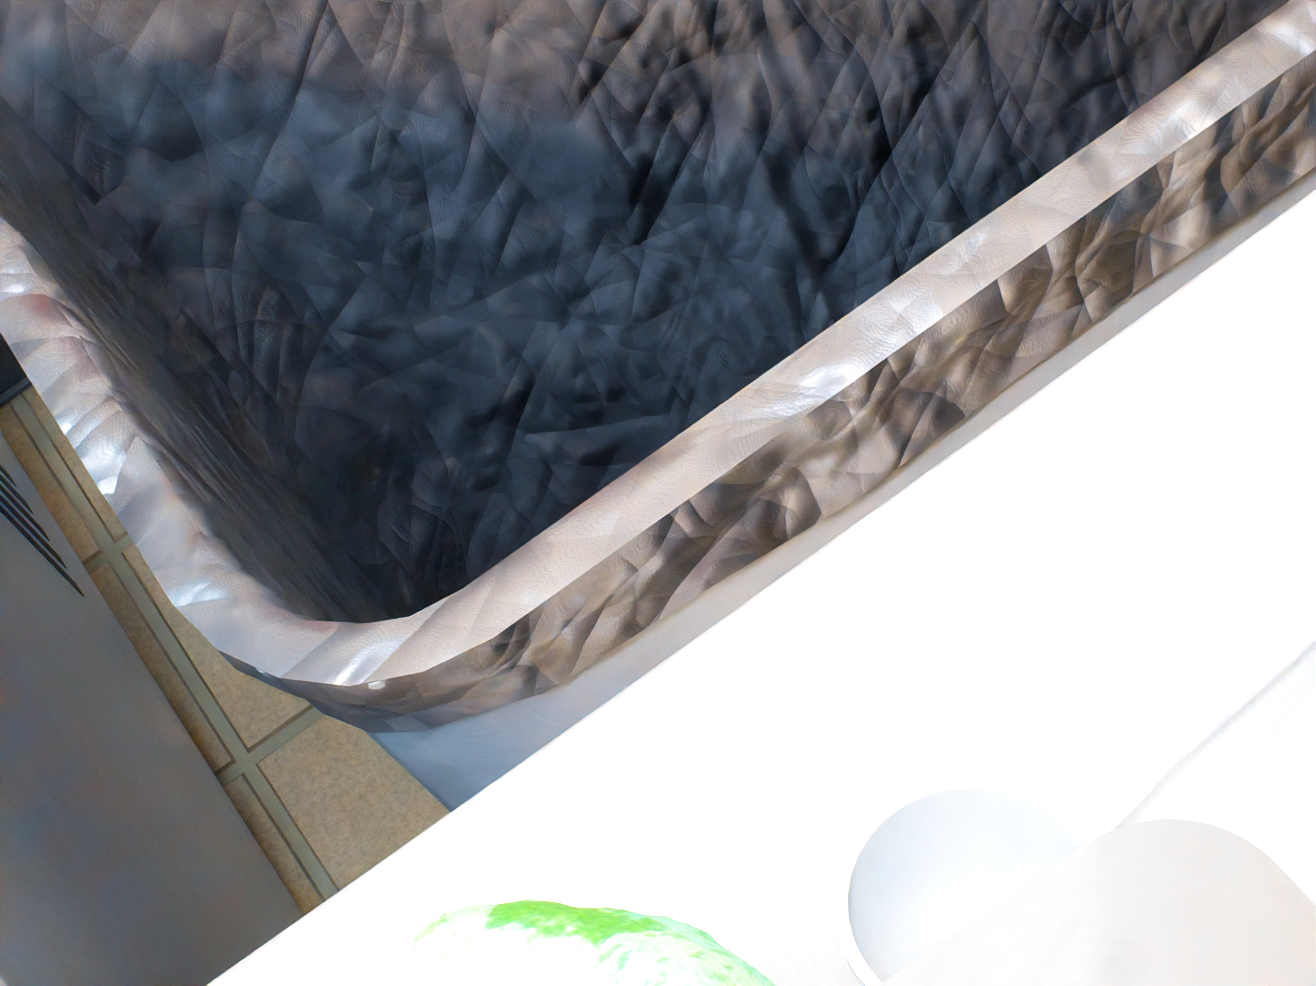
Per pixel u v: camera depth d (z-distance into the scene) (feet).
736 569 2.516
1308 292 1.774
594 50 3.335
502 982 1.200
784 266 3.826
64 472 5.497
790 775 1.722
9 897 2.606
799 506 2.492
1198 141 2.373
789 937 1.681
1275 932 0.273
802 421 2.342
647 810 1.733
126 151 3.040
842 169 3.747
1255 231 2.635
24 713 3.346
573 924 1.224
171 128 3.058
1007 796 1.606
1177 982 0.242
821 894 1.687
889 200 3.854
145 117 3.027
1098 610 1.720
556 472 3.880
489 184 3.400
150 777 3.964
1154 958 0.254
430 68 3.211
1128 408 1.770
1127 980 0.249
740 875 1.703
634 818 1.733
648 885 1.713
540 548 2.339
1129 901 0.284
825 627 1.756
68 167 2.968
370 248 3.366
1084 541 1.741
